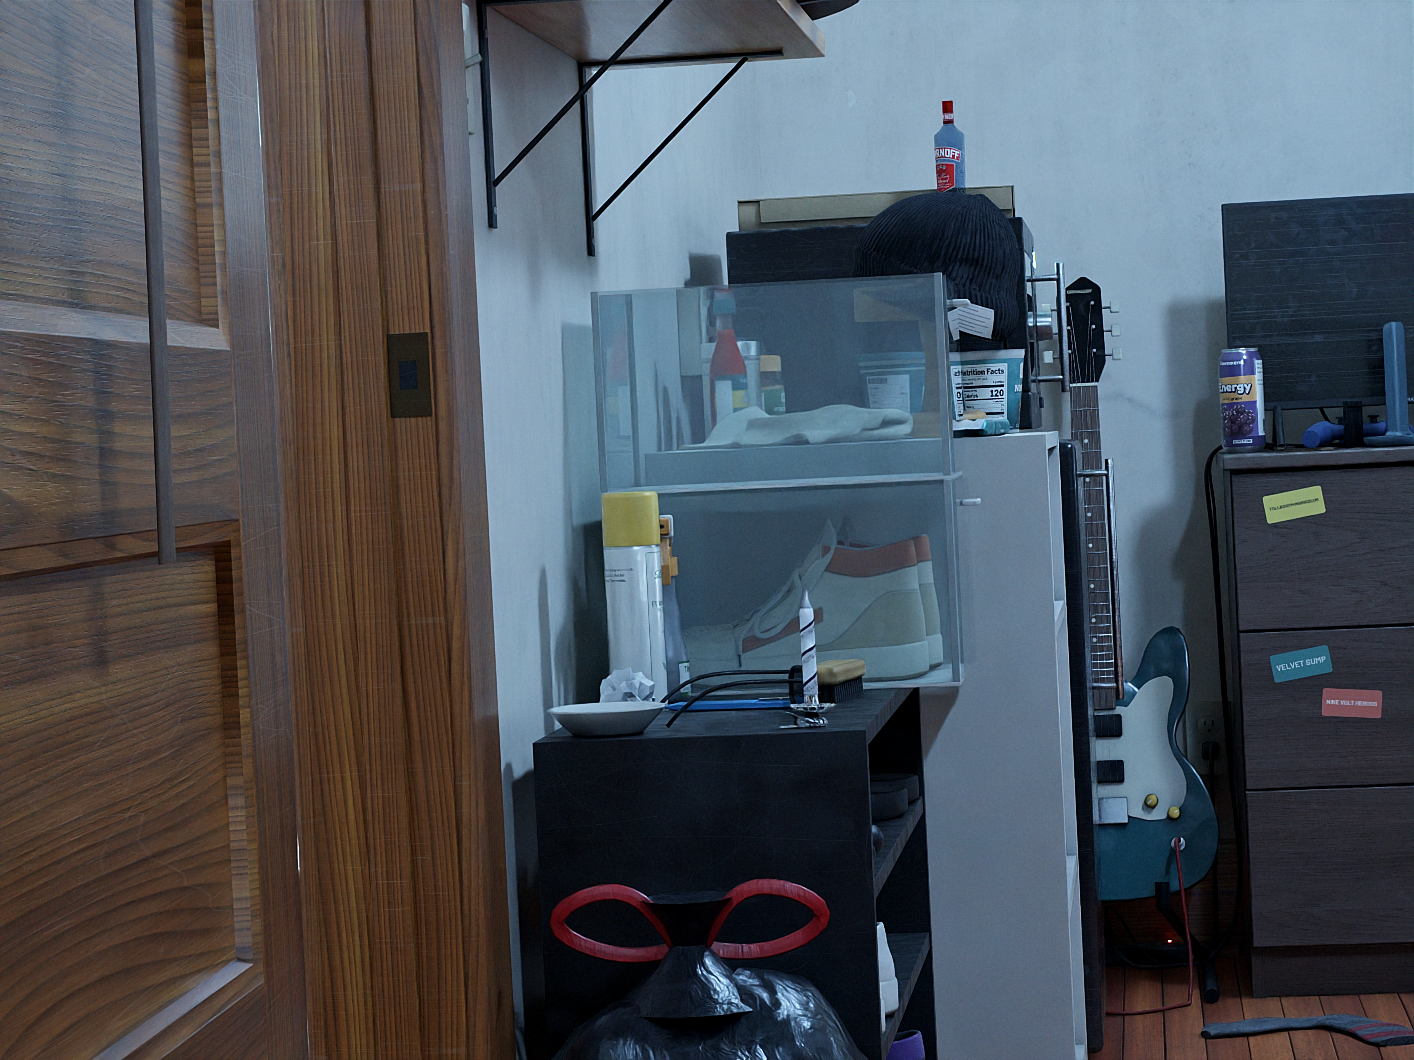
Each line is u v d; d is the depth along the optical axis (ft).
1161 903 17.689
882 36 18.842
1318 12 18.571
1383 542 17.105
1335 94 18.574
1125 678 18.805
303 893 9.975
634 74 14.218
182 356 6.124
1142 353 18.737
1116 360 18.755
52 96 5.514
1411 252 17.951
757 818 10.523
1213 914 18.737
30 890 5.187
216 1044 6.135
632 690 11.181
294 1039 6.773
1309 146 18.599
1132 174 18.712
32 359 5.182
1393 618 17.111
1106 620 18.037
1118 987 17.918
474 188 10.624
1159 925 18.772
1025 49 18.756
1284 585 17.167
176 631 6.158
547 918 10.607
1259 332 18.054
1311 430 17.707
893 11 18.831
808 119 18.903
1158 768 17.882
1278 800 17.205
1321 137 18.590
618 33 11.887
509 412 11.040
